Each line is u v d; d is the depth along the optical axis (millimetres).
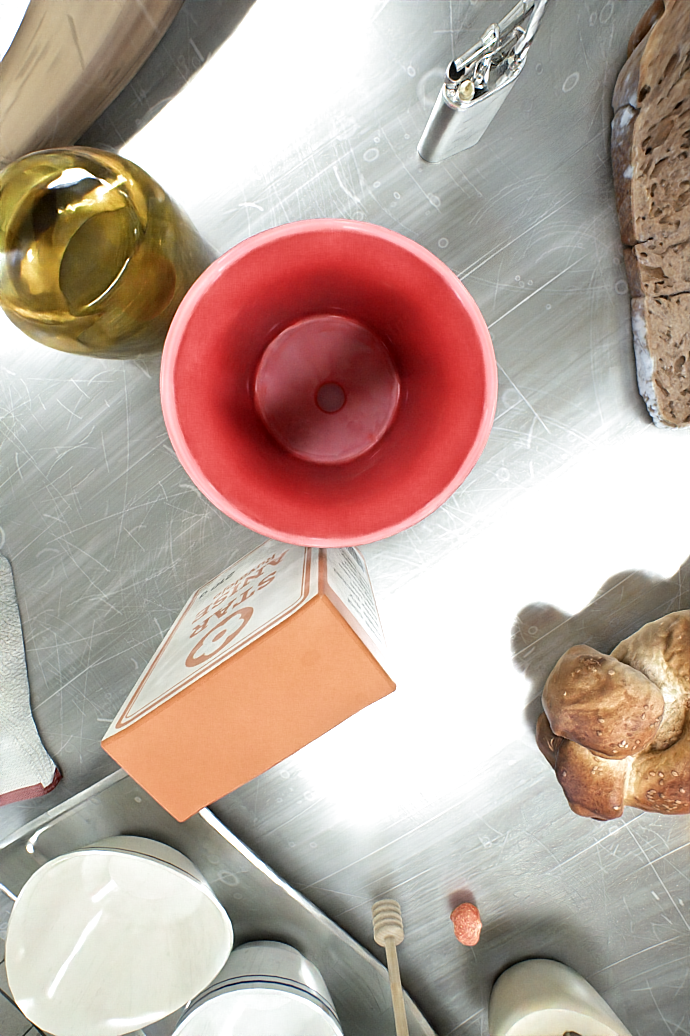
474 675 303
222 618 198
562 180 240
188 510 277
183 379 176
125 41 206
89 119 218
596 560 287
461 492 277
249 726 161
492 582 290
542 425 269
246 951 329
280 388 256
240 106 230
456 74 172
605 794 264
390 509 193
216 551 283
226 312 186
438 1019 376
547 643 299
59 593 288
